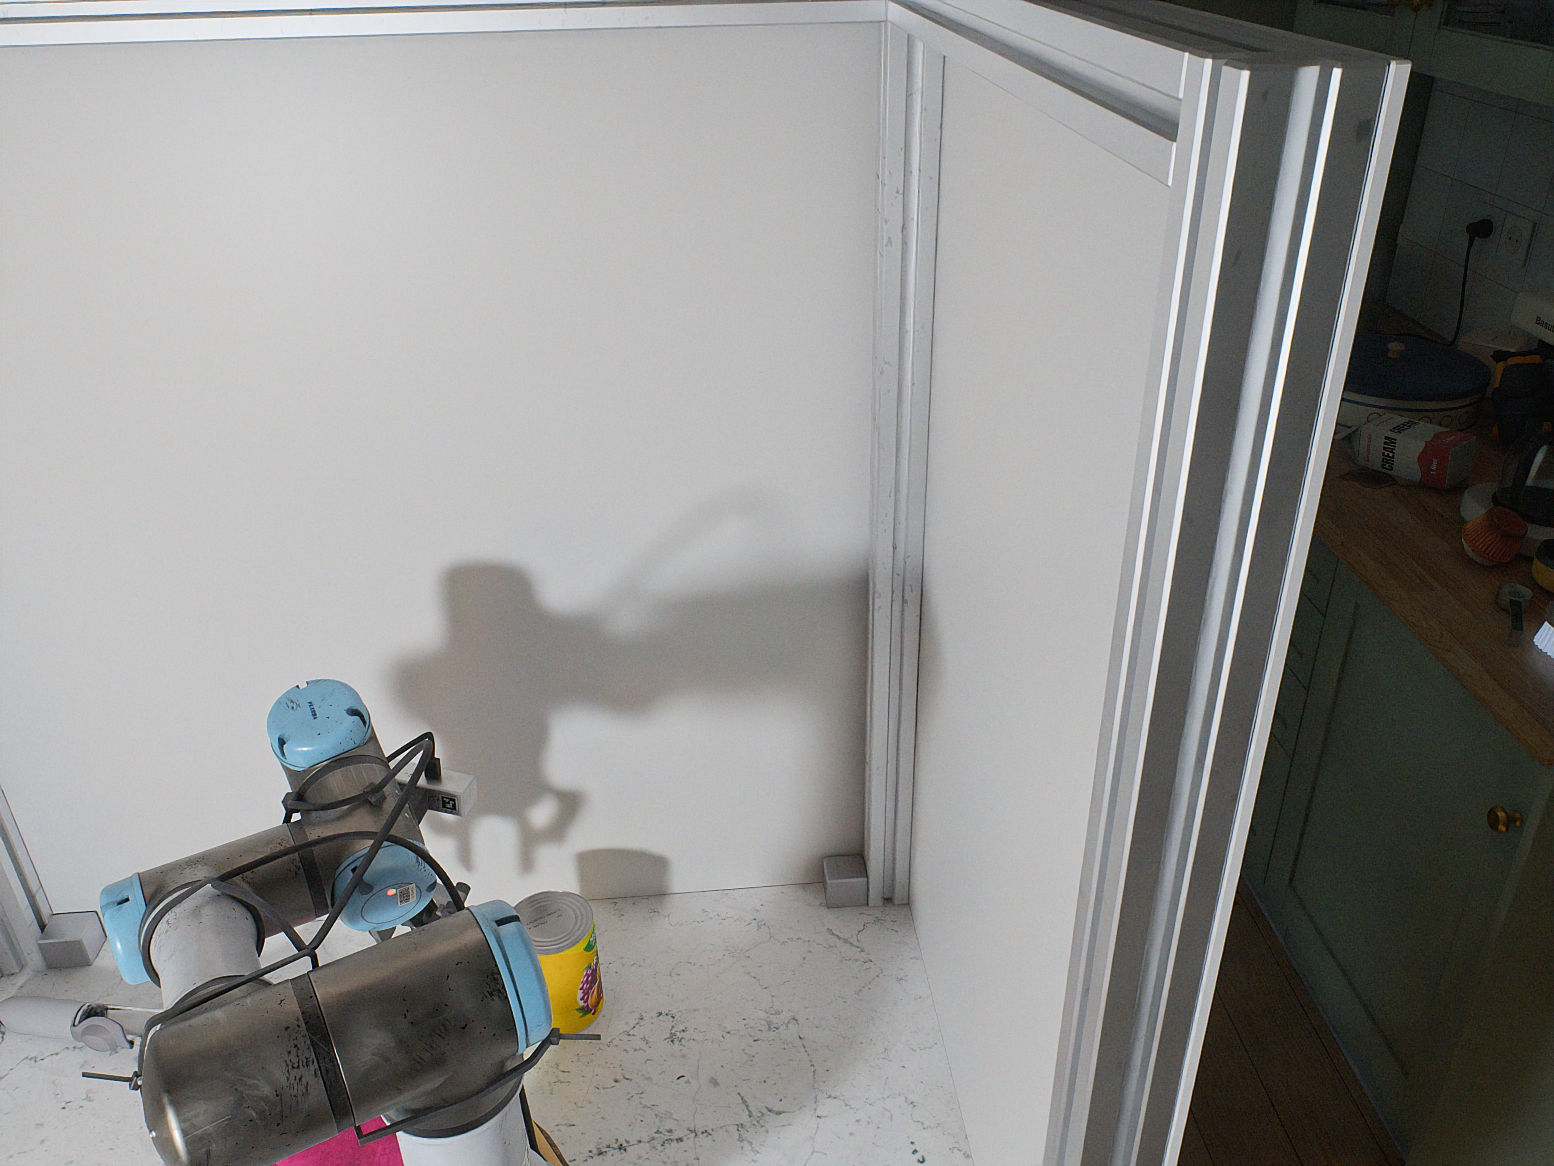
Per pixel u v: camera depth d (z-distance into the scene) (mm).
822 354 977
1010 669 764
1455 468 1913
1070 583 631
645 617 1078
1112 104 424
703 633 1092
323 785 796
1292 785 2113
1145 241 503
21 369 925
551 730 1127
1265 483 382
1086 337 583
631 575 1057
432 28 804
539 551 1038
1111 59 417
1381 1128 1984
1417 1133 1740
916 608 1052
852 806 1202
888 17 822
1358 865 1921
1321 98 332
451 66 852
